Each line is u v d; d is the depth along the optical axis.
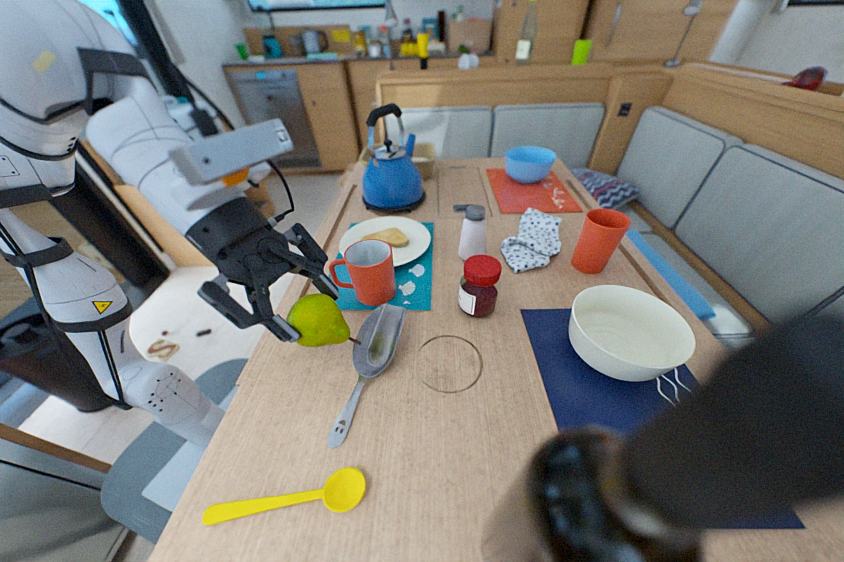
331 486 0.313
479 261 0.452
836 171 0.769
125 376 0.568
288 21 2.506
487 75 1.368
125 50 0.256
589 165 1.575
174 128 0.271
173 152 0.199
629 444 0.095
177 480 0.727
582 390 0.388
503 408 0.378
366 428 0.365
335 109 2.481
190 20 2.011
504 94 1.429
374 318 0.445
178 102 1.755
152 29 1.741
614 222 0.536
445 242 0.657
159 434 0.820
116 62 0.249
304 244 0.368
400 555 0.278
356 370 0.402
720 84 1.067
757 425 0.054
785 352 0.051
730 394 0.059
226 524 0.299
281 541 0.288
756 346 0.056
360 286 0.477
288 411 0.383
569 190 0.829
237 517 0.298
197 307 1.609
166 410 0.608
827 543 0.275
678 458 0.073
